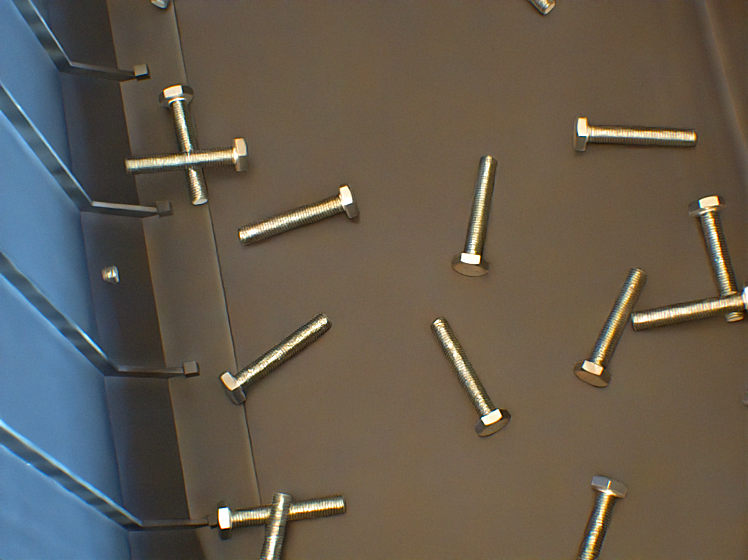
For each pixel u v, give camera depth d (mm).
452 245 600
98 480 535
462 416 582
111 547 532
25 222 512
